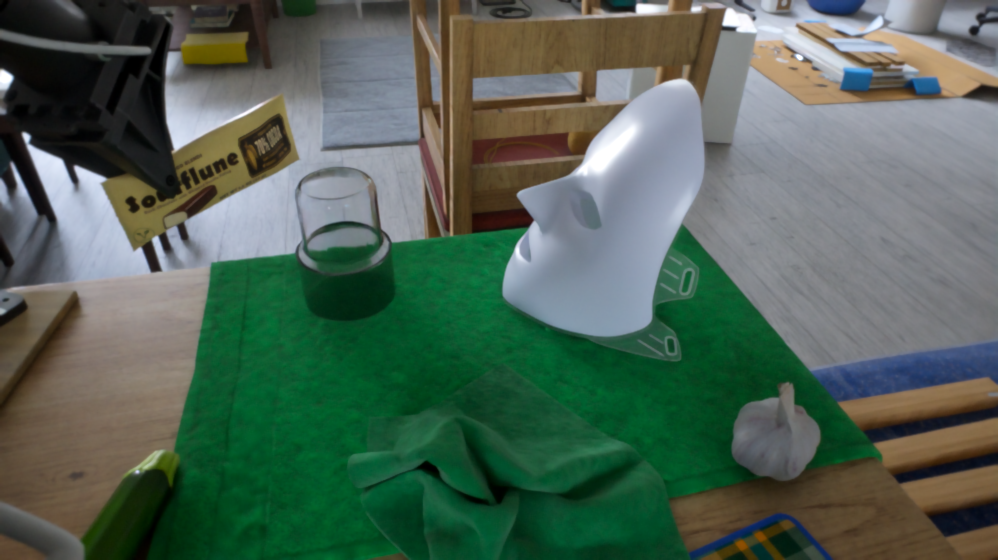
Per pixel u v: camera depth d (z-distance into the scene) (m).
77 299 0.617
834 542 0.427
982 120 2.971
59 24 0.382
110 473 0.461
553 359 0.556
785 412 0.434
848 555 0.420
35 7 0.368
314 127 2.789
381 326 0.586
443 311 0.605
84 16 0.402
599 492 0.441
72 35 0.390
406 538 0.417
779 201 2.339
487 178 1.130
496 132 1.072
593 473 0.450
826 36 3.563
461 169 1.094
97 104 0.393
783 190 2.406
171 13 4.168
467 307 0.610
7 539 0.419
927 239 2.151
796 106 3.071
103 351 0.561
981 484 1.313
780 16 4.350
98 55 0.395
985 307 1.865
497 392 0.520
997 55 3.748
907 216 2.269
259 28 3.243
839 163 2.593
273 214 2.210
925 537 0.431
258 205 2.257
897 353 1.697
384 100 3.036
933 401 1.495
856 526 0.437
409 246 0.688
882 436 1.474
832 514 0.444
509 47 0.978
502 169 1.125
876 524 0.438
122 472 0.462
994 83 3.250
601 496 0.431
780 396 0.429
